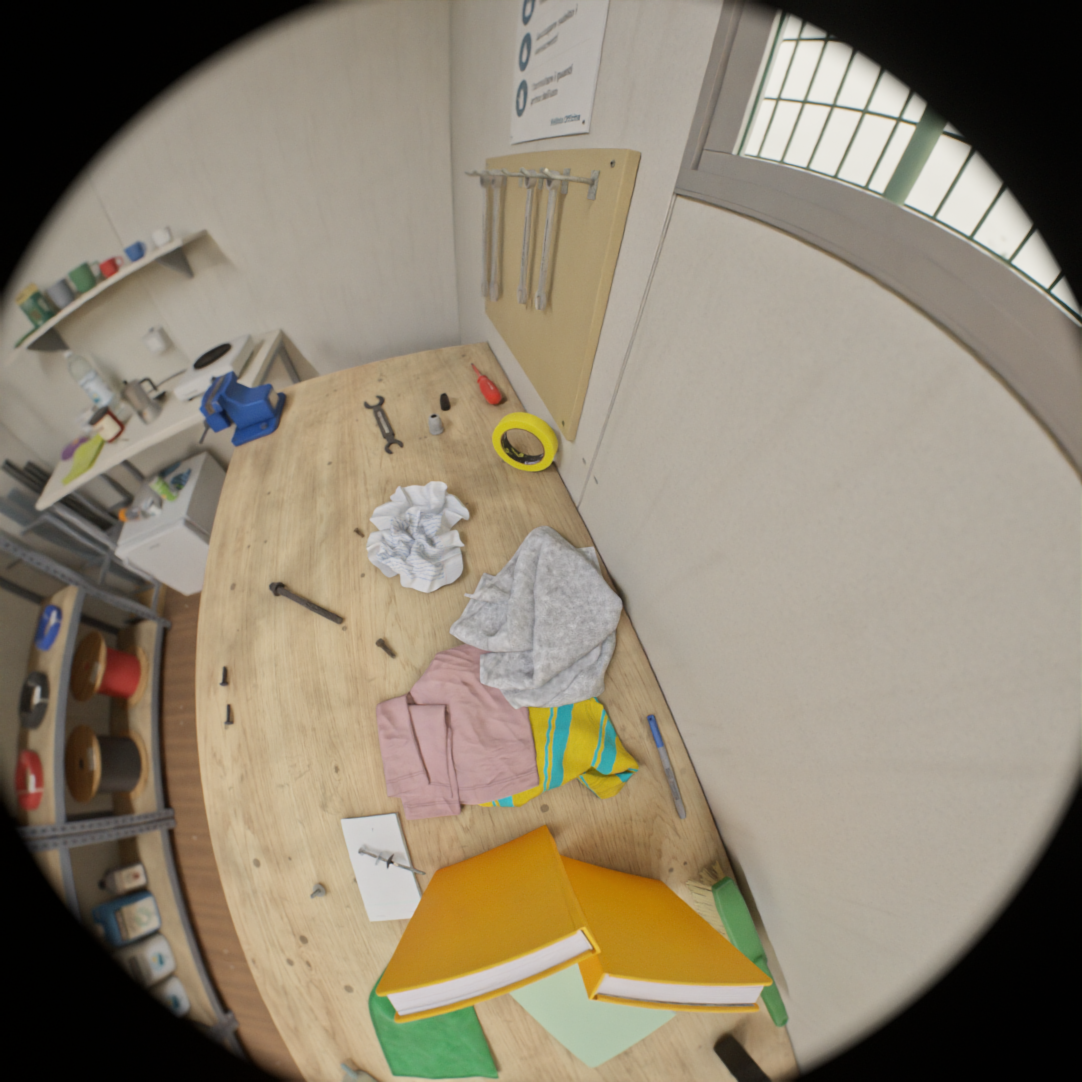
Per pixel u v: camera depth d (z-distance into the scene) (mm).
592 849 296
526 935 127
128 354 599
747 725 252
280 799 282
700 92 83
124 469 912
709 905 236
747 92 66
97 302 393
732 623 257
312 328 952
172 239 396
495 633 396
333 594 430
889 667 122
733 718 271
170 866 533
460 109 415
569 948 116
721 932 226
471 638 389
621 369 315
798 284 118
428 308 1081
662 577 353
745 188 108
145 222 332
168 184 293
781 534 190
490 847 291
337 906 225
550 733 347
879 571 125
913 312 71
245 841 241
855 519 135
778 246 116
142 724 785
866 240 72
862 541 133
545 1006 176
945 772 80
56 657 466
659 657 398
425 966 109
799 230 98
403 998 87
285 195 521
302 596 423
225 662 356
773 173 91
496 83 251
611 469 401
